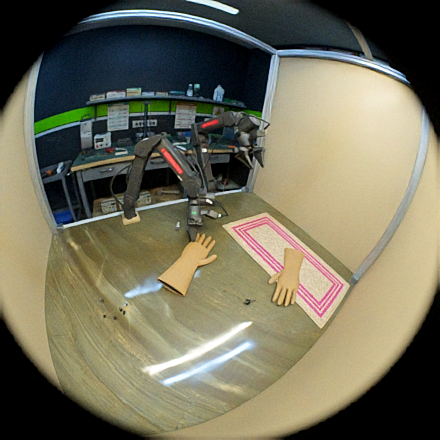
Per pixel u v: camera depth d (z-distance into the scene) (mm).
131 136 1587
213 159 1659
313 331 416
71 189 1538
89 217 1258
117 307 425
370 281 376
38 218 451
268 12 540
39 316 242
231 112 626
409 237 223
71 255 532
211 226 839
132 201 710
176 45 1190
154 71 1314
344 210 666
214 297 526
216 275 605
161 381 263
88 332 317
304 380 181
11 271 184
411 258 160
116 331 357
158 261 618
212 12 679
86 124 1120
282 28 765
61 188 1442
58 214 1433
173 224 813
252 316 476
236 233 813
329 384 106
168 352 345
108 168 1152
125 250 629
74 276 461
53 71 596
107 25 562
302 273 639
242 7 540
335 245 736
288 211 984
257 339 407
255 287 576
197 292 535
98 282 478
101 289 460
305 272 644
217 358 349
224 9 585
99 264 542
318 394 98
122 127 1524
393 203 424
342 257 702
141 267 579
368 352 100
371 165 491
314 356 274
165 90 1532
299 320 459
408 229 254
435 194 111
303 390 142
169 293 514
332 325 394
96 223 724
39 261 387
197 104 1837
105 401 141
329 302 510
